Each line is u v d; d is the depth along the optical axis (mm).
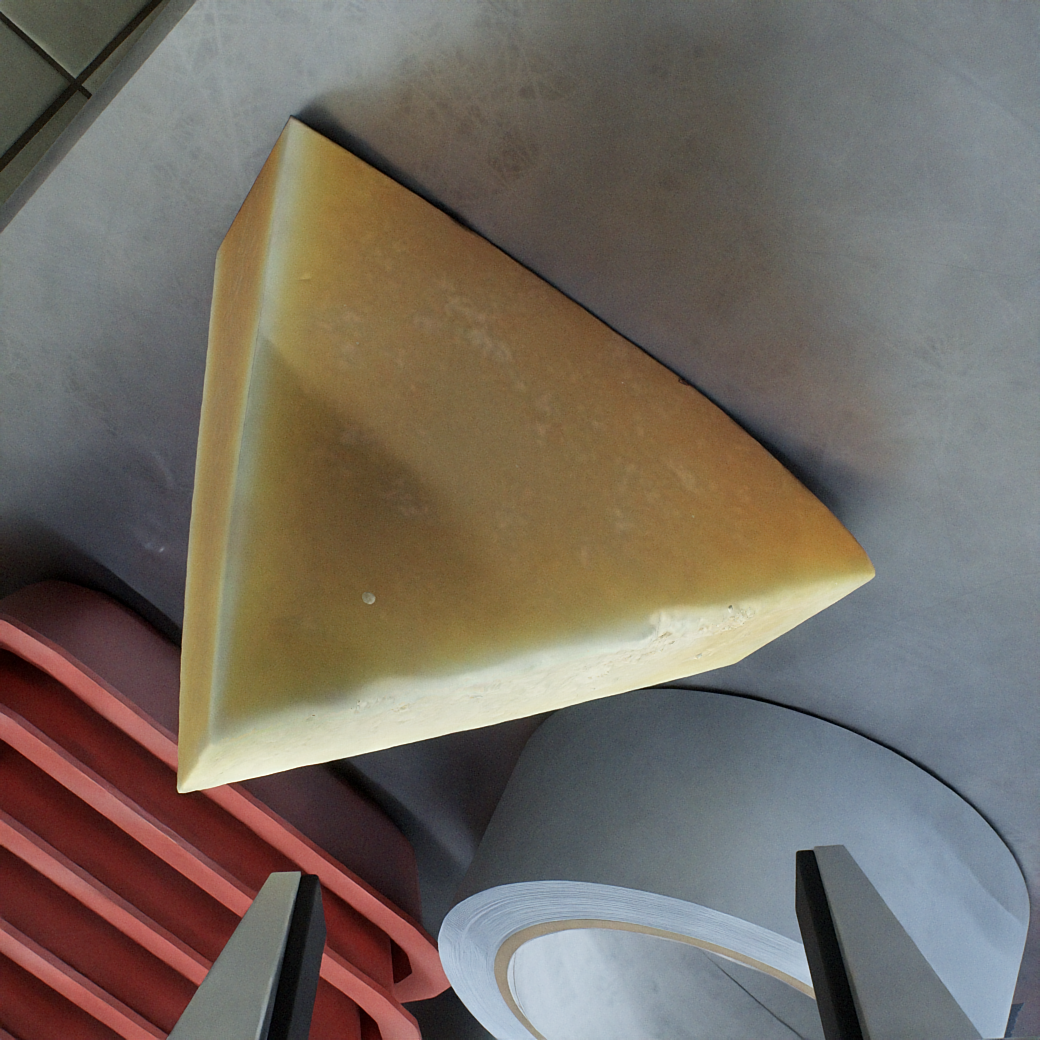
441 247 246
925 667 285
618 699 322
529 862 303
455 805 385
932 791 304
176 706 362
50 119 625
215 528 220
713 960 376
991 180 210
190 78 251
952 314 228
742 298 241
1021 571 259
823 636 289
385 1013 361
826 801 295
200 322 292
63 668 339
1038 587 260
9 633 337
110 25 654
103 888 328
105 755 347
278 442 219
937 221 218
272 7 235
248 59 243
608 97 224
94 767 343
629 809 299
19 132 614
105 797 334
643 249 241
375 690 209
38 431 338
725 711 308
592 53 220
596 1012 360
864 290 231
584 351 250
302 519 215
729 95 216
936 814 302
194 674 214
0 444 347
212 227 273
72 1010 328
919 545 264
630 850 292
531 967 346
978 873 304
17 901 326
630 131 227
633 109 224
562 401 244
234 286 251
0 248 299
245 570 208
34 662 342
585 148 232
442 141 241
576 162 234
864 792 298
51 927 328
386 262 240
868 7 199
